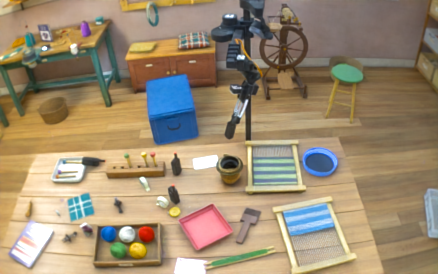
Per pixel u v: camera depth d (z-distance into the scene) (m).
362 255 1.249
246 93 1.566
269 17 3.045
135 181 1.638
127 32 3.427
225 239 1.370
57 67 3.658
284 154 1.721
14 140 3.102
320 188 1.538
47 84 3.526
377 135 2.851
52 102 3.371
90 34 2.989
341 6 3.256
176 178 1.641
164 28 3.423
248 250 1.323
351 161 2.639
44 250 1.331
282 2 2.957
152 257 1.310
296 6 3.276
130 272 1.262
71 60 3.610
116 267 1.279
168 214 1.481
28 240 1.348
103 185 1.625
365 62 3.727
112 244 1.359
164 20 3.359
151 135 3.022
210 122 3.110
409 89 3.386
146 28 3.410
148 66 3.308
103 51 3.566
